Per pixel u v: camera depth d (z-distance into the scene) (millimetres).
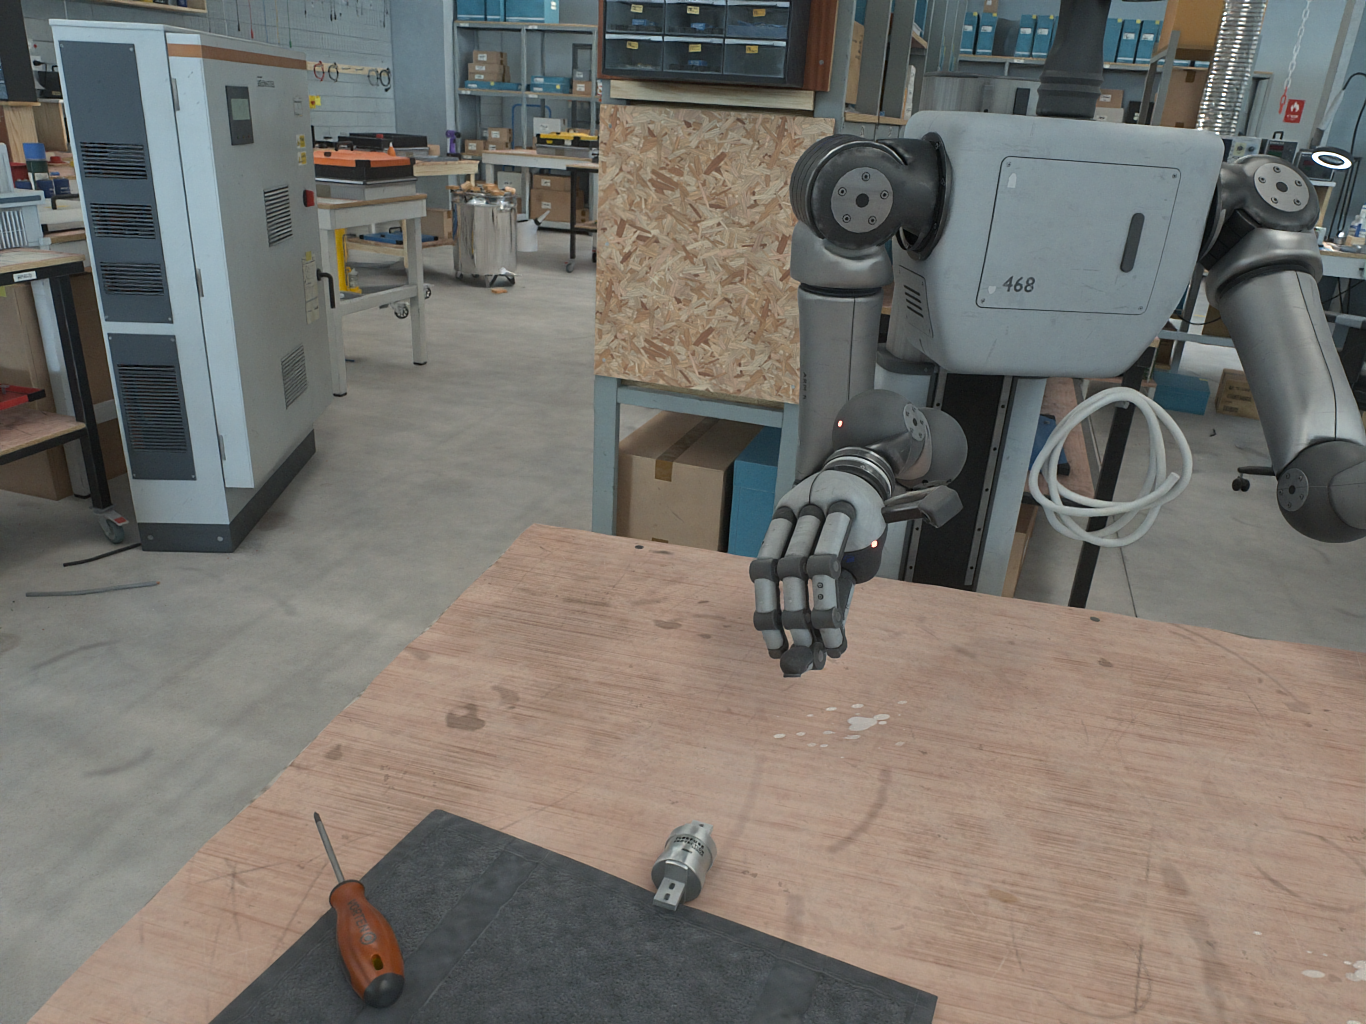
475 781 606
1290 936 523
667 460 2448
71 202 3003
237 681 2106
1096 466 2711
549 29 8960
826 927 513
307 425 3086
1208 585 2865
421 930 489
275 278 2741
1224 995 484
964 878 552
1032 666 777
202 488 2596
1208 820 611
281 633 2302
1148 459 3968
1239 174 1016
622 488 2516
